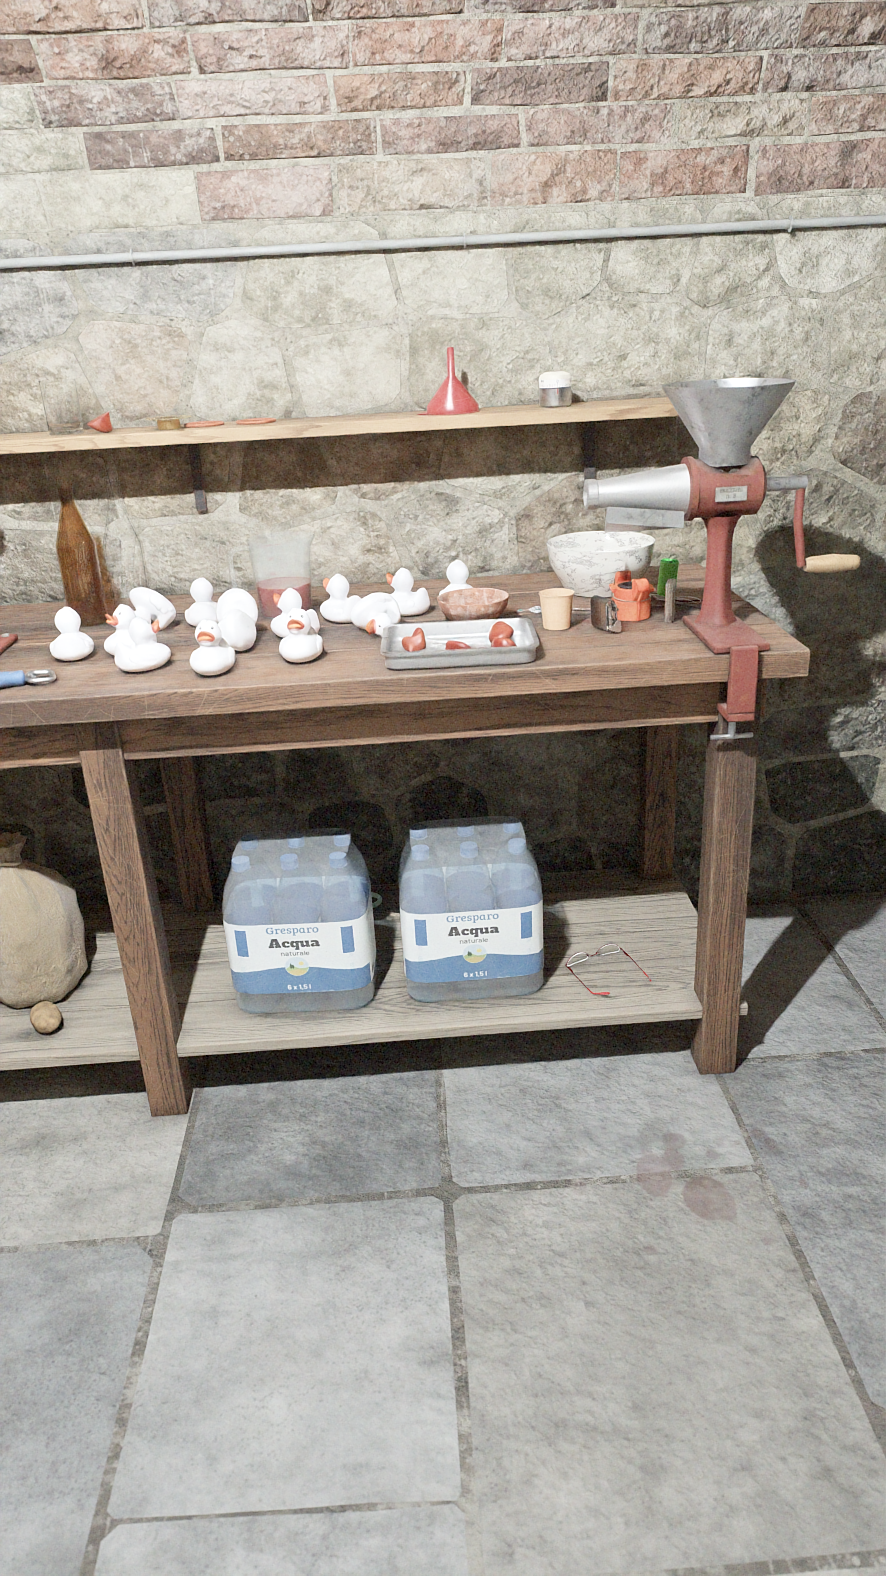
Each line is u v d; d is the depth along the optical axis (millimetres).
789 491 2263
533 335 2115
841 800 2560
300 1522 1336
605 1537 1301
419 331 2101
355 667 1726
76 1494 1382
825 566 1780
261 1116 2029
